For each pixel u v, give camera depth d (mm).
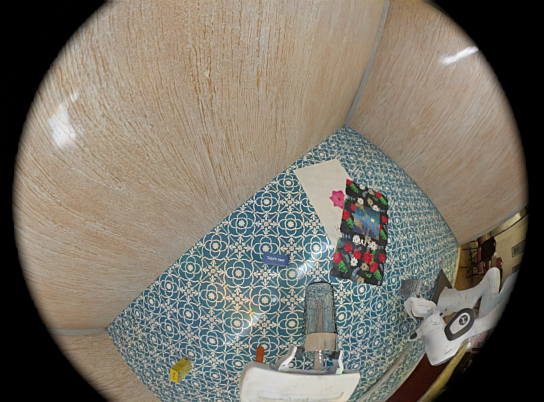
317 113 481
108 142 106
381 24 190
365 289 409
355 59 348
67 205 72
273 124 361
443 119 299
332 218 534
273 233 506
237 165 377
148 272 345
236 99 229
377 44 301
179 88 143
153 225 271
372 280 421
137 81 90
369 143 760
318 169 637
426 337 121
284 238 499
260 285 426
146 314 325
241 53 158
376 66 413
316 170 634
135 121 125
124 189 168
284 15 120
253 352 312
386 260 453
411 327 288
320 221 529
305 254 475
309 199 567
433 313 178
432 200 580
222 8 72
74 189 80
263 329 356
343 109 634
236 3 71
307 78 303
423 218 536
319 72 309
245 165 403
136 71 78
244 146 345
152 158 185
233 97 221
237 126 282
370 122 685
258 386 89
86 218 115
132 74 77
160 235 309
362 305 381
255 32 134
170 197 269
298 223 524
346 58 317
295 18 132
